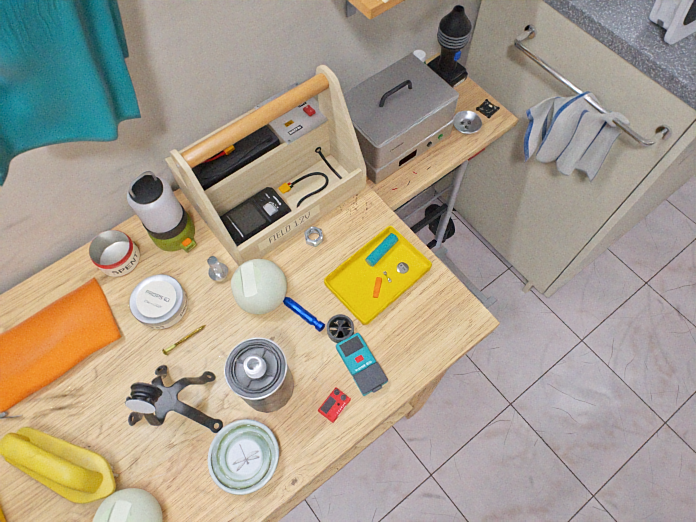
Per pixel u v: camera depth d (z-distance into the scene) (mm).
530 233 1426
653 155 966
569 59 995
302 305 823
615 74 933
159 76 748
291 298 815
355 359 765
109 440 736
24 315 818
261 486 688
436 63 1113
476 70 1225
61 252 881
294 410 753
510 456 1437
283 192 897
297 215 832
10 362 774
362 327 806
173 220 803
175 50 734
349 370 763
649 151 968
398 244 865
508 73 1146
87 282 839
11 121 572
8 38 490
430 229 1712
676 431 1463
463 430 1468
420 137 979
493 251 1712
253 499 702
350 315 815
